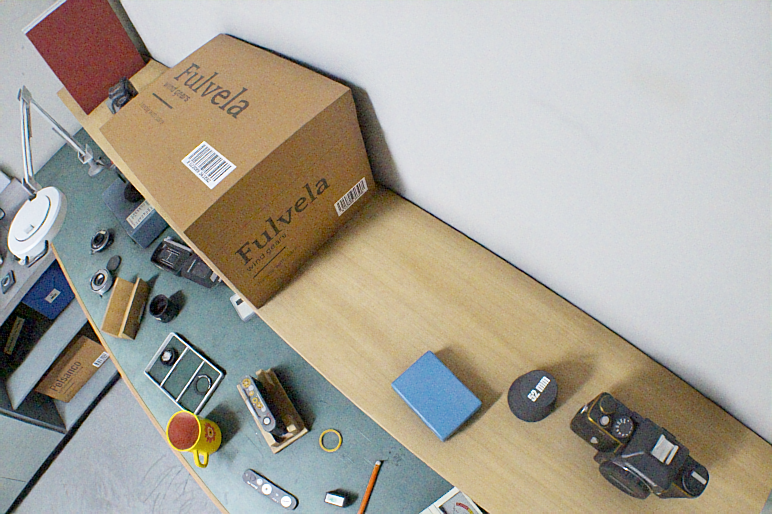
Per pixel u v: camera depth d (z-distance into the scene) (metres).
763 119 0.174
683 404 0.391
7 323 1.680
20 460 1.531
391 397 0.454
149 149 0.443
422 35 0.325
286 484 0.827
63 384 1.735
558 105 0.286
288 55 0.494
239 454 0.871
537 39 0.254
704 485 0.287
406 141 0.470
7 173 1.428
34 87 1.348
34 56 1.277
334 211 0.535
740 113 0.183
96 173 1.418
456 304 0.493
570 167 0.325
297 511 0.797
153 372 0.990
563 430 0.406
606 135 0.274
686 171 0.242
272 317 0.521
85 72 0.788
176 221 0.380
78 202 1.369
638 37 0.201
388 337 0.487
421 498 0.779
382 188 0.589
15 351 1.541
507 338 0.464
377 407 0.451
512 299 0.485
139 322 1.071
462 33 0.296
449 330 0.480
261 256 0.478
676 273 0.314
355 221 0.569
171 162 0.423
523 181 0.382
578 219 0.364
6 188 1.445
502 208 0.439
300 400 0.913
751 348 0.294
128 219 1.148
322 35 0.416
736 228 0.237
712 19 0.159
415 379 0.437
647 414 0.395
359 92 0.457
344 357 0.483
